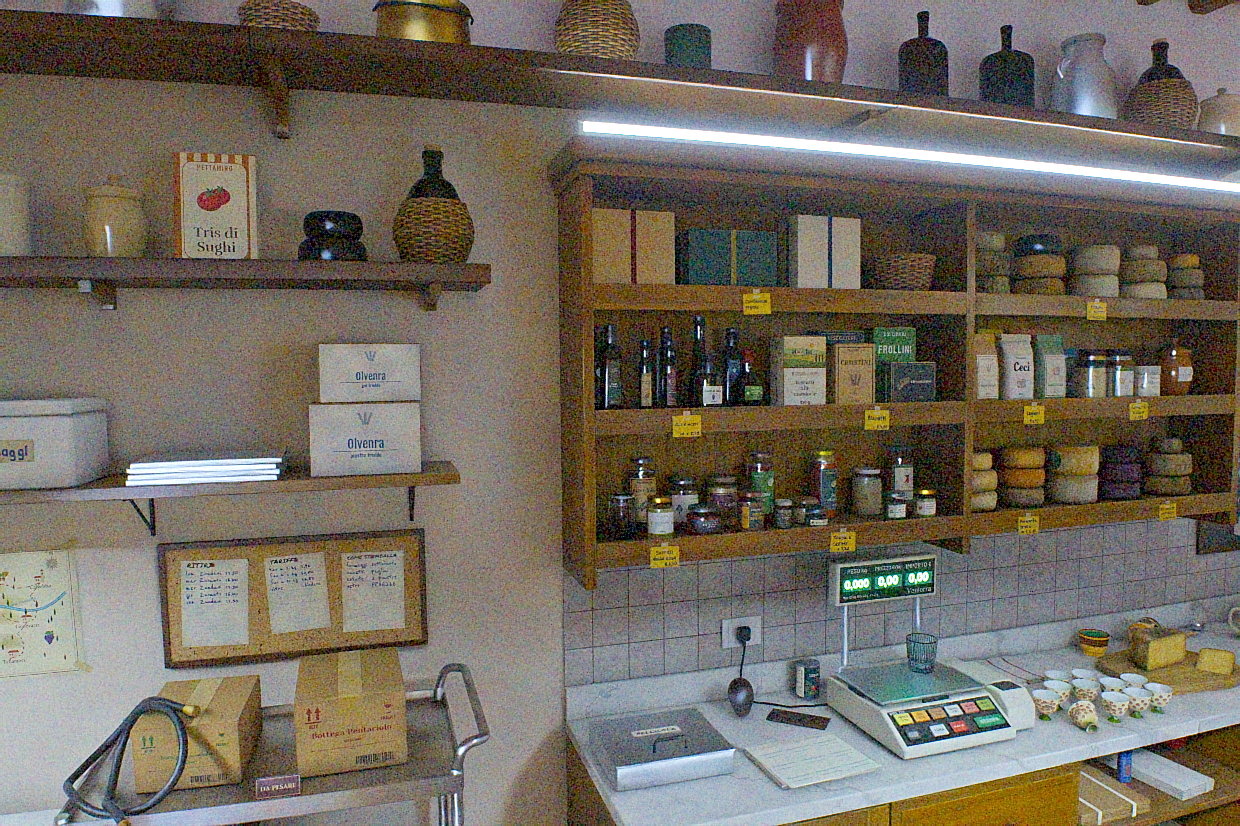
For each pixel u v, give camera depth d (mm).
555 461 2158
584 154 1833
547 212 2114
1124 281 2529
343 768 1639
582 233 1890
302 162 1935
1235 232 2519
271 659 1978
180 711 1597
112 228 1669
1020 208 2295
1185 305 2453
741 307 2016
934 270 2337
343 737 1636
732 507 2199
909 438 2461
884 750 1986
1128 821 2094
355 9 1948
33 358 1792
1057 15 2555
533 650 2170
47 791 1845
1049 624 2654
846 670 2239
